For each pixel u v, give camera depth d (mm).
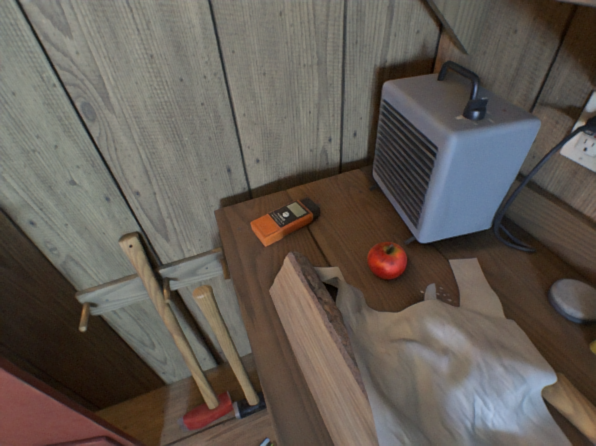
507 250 607
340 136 824
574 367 444
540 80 556
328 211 728
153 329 1044
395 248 555
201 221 836
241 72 637
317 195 773
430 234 583
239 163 768
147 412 1232
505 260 590
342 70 723
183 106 639
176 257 884
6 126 551
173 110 636
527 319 503
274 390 454
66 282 807
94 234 748
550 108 554
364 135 848
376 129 849
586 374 436
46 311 841
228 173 774
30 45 496
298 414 429
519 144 482
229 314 1141
